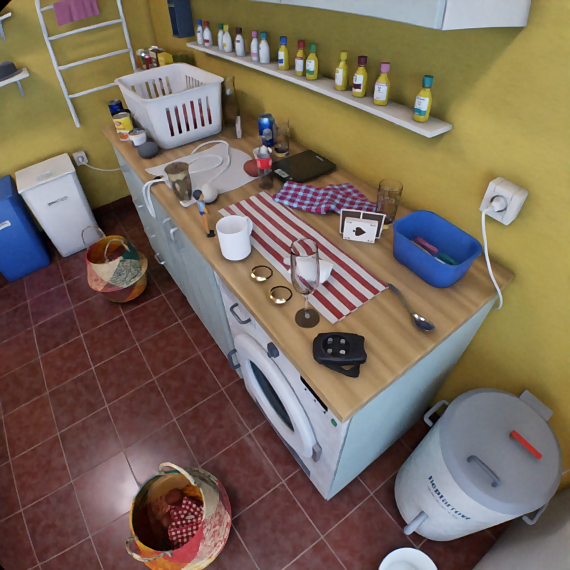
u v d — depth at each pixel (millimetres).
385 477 1356
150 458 1423
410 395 938
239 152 1358
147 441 1473
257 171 1185
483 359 1097
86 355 1780
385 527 1230
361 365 703
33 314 1980
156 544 1155
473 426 869
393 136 999
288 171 1211
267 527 1244
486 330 1035
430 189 978
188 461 1416
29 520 1223
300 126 1341
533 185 730
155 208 1407
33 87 1879
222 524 1083
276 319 789
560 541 724
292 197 1105
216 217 1064
